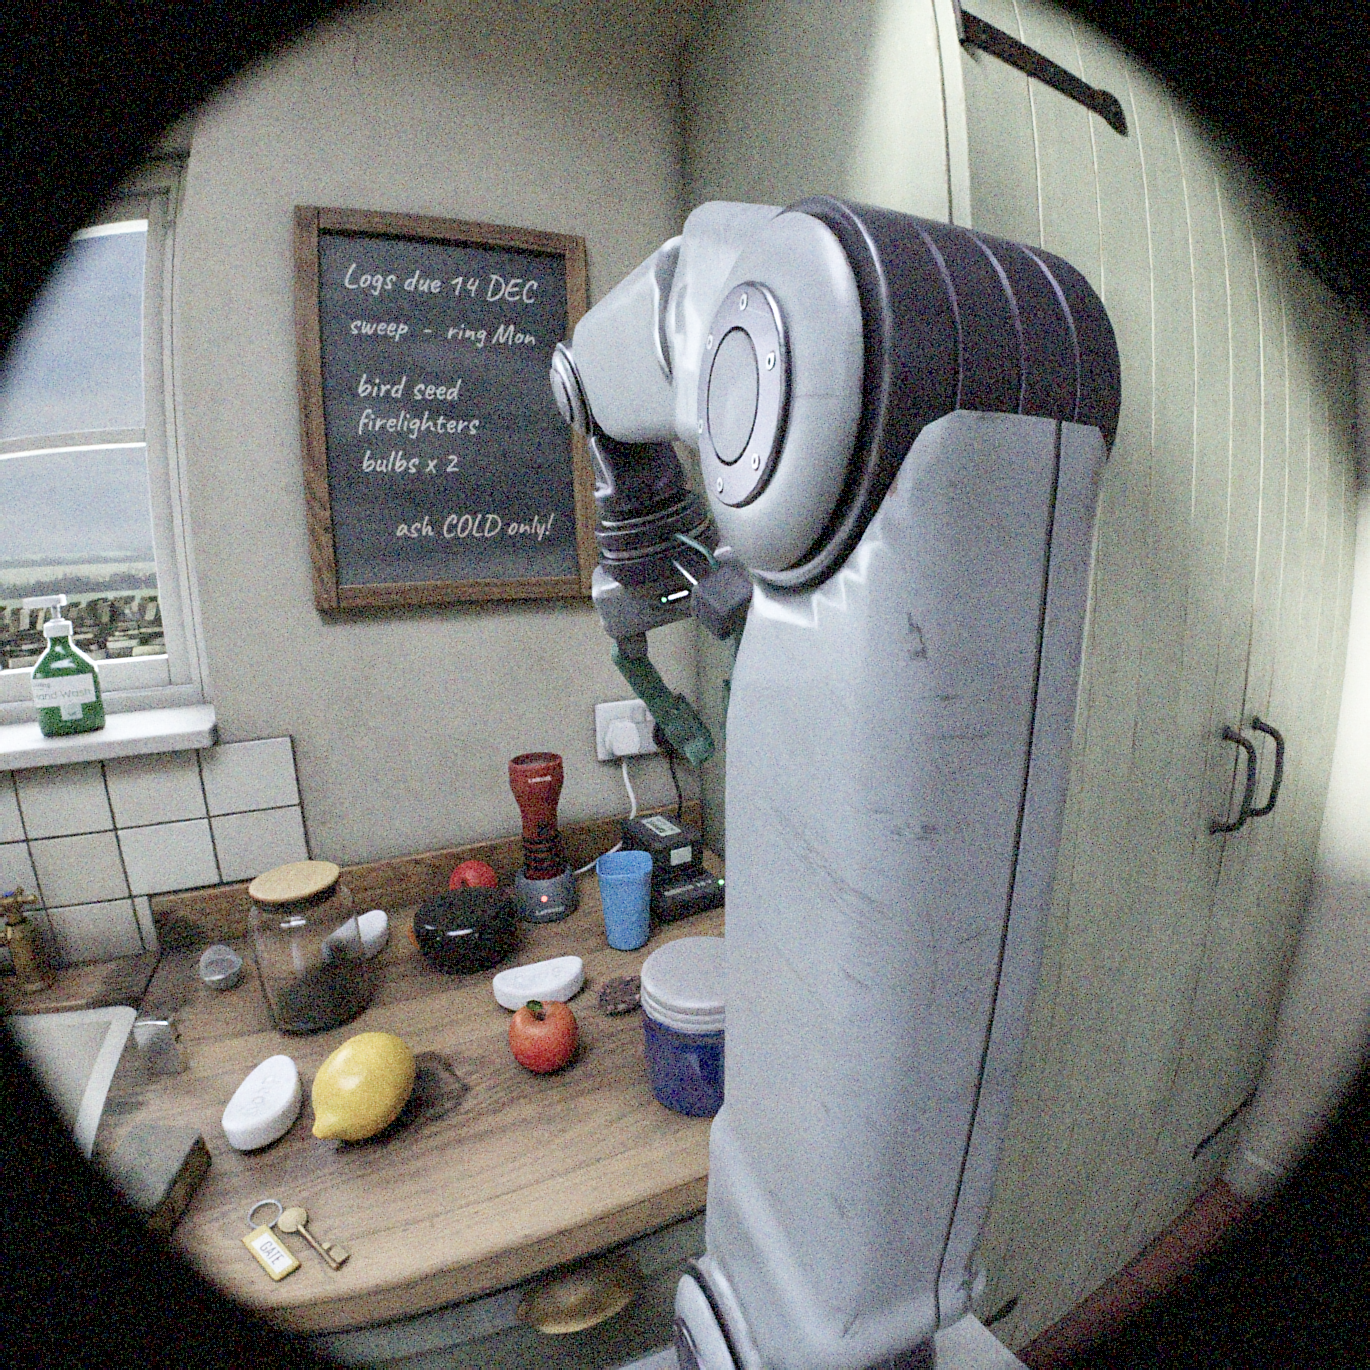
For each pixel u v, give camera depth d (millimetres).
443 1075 568
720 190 822
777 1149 155
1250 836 904
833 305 93
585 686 962
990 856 114
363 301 751
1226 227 682
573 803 981
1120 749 695
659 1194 455
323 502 762
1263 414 760
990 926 118
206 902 761
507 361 838
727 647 937
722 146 804
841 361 94
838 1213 130
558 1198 445
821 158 642
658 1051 522
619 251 887
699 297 162
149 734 705
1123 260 594
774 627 134
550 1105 536
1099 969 751
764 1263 160
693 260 163
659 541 347
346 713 825
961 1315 145
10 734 711
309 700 804
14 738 690
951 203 516
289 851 809
